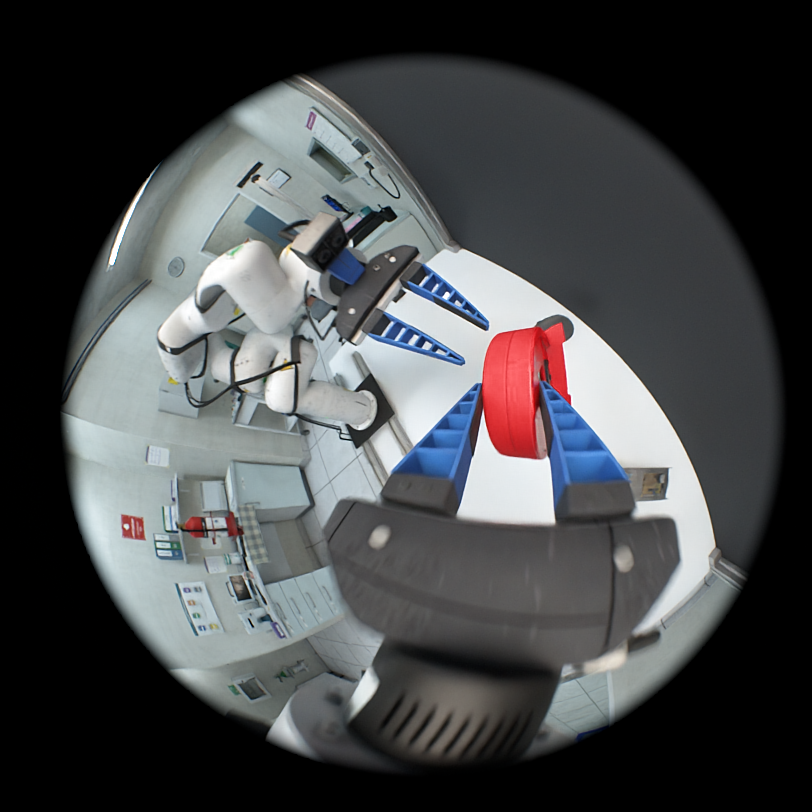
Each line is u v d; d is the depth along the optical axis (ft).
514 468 1.458
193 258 3.079
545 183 0.509
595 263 0.751
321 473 6.104
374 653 3.899
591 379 1.268
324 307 5.101
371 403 2.039
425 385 1.960
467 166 0.724
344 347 2.704
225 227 4.819
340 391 1.708
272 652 3.545
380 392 2.052
